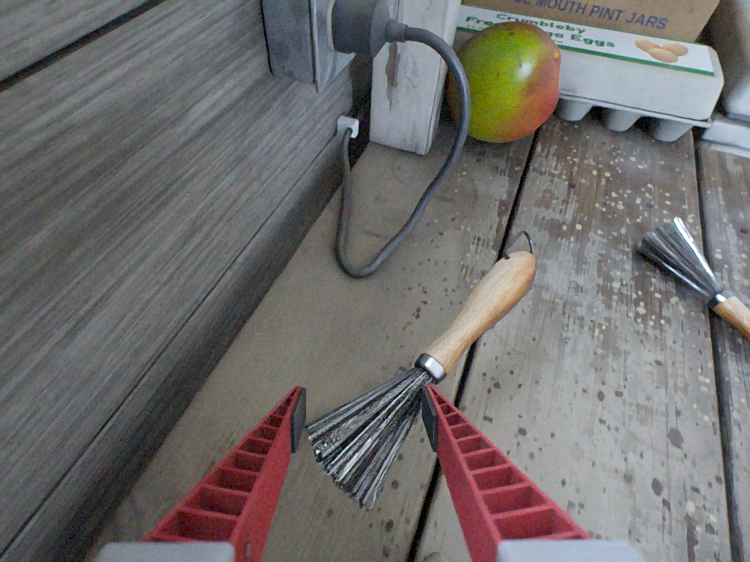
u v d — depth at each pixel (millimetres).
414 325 309
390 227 369
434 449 168
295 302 320
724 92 488
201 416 266
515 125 384
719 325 315
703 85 399
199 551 88
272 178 341
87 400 231
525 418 269
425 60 357
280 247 399
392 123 415
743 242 366
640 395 280
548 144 447
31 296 181
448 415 163
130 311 239
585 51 424
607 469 251
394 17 341
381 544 226
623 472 251
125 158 202
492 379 285
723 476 251
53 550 245
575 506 239
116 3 173
